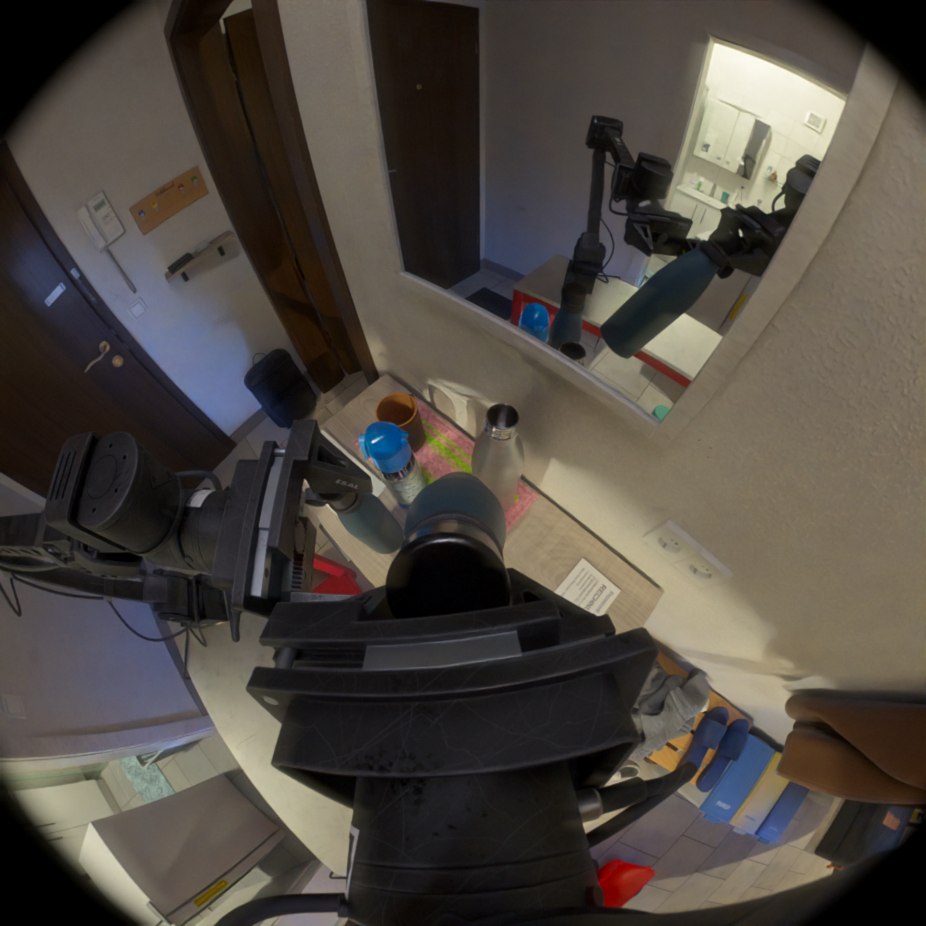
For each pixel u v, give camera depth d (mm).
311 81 215
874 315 92
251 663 467
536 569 576
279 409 1553
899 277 63
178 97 347
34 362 448
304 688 59
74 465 87
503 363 452
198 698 971
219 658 462
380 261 469
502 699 60
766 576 315
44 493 657
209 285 1036
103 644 659
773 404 200
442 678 63
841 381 138
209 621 460
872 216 58
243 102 496
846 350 123
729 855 520
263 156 712
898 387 97
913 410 91
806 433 186
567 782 50
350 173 340
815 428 176
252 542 149
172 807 423
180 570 540
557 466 545
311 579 204
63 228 326
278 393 1540
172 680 913
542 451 547
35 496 613
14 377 377
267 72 201
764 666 430
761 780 514
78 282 498
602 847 725
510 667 64
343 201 402
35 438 550
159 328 944
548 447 525
